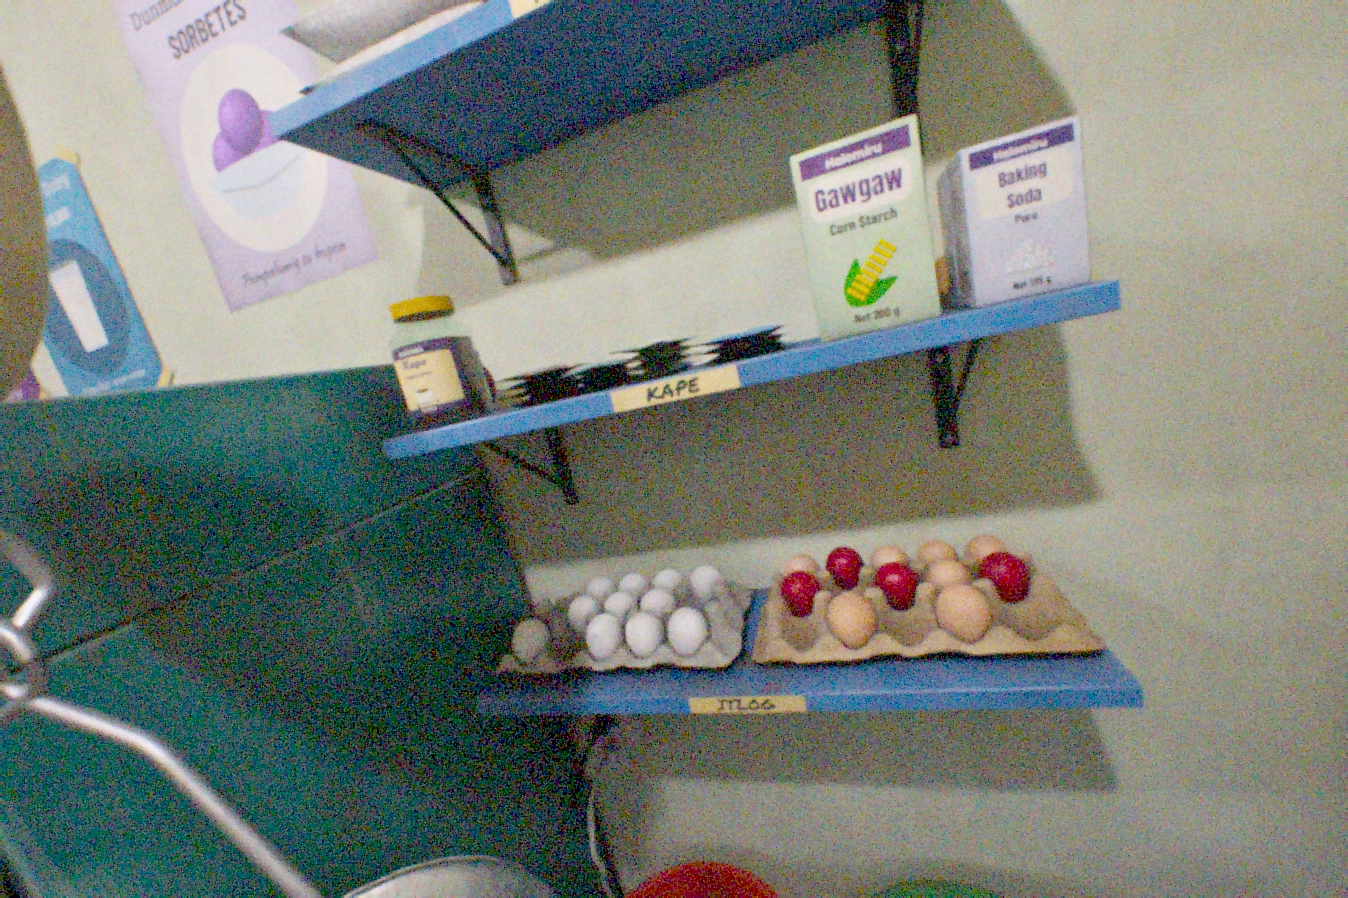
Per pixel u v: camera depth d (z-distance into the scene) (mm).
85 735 301
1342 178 427
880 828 700
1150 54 438
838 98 502
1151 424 504
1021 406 529
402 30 447
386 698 489
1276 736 546
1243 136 436
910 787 673
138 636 330
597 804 823
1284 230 444
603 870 680
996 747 629
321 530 455
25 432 298
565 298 624
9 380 173
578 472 680
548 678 562
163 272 774
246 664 384
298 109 430
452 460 624
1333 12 405
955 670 433
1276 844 574
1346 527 486
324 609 446
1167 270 471
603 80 471
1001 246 340
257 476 413
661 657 510
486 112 479
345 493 483
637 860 832
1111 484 526
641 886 734
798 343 495
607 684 526
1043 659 422
